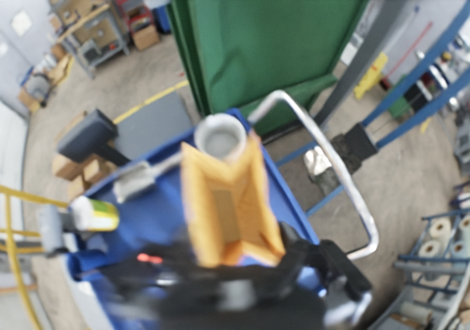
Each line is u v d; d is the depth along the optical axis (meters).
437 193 1.198
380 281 0.974
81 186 1.024
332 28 0.535
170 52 1.792
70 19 0.962
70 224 0.269
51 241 0.184
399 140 1.421
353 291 0.054
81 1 0.864
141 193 0.362
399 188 1.247
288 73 0.748
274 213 0.370
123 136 1.343
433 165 1.323
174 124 1.367
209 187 0.326
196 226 0.143
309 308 0.051
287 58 0.639
